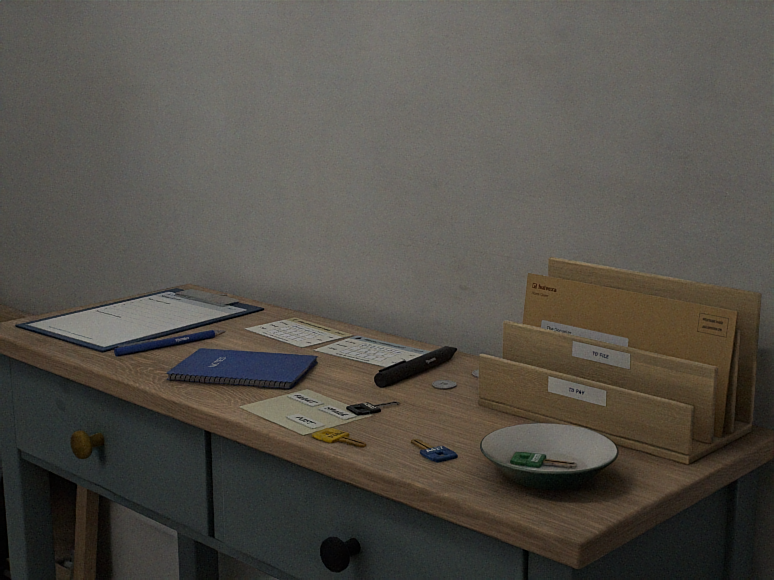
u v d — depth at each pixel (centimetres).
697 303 108.3
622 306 109.6
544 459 98.2
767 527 112.5
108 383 124.1
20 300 199.3
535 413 109.9
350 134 140.9
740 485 106.2
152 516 125.6
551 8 119.1
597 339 111.5
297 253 150.7
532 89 122.3
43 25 180.9
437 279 135.5
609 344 107.3
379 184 139.1
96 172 177.9
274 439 107.1
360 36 137.2
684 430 99.3
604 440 98.8
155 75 164.3
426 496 95.4
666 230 114.5
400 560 100.1
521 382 110.2
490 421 110.1
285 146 148.9
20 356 135.5
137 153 170.2
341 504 104.0
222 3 152.4
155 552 184.4
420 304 137.9
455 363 127.5
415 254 137.1
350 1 137.4
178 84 161.2
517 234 126.7
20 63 187.1
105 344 133.3
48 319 143.7
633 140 115.3
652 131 113.7
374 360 128.3
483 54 125.8
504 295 129.3
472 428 108.4
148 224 171.2
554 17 119.0
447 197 132.4
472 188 129.8
